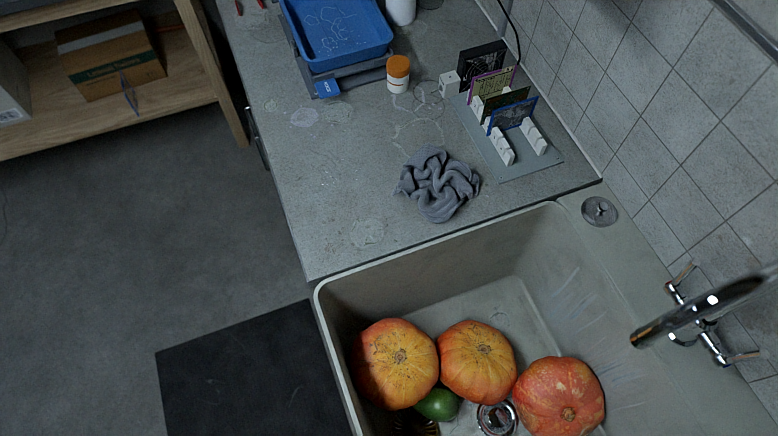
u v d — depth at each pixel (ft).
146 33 5.899
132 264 6.139
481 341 3.407
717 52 2.156
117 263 6.145
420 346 3.210
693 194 2.544
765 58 1.966
